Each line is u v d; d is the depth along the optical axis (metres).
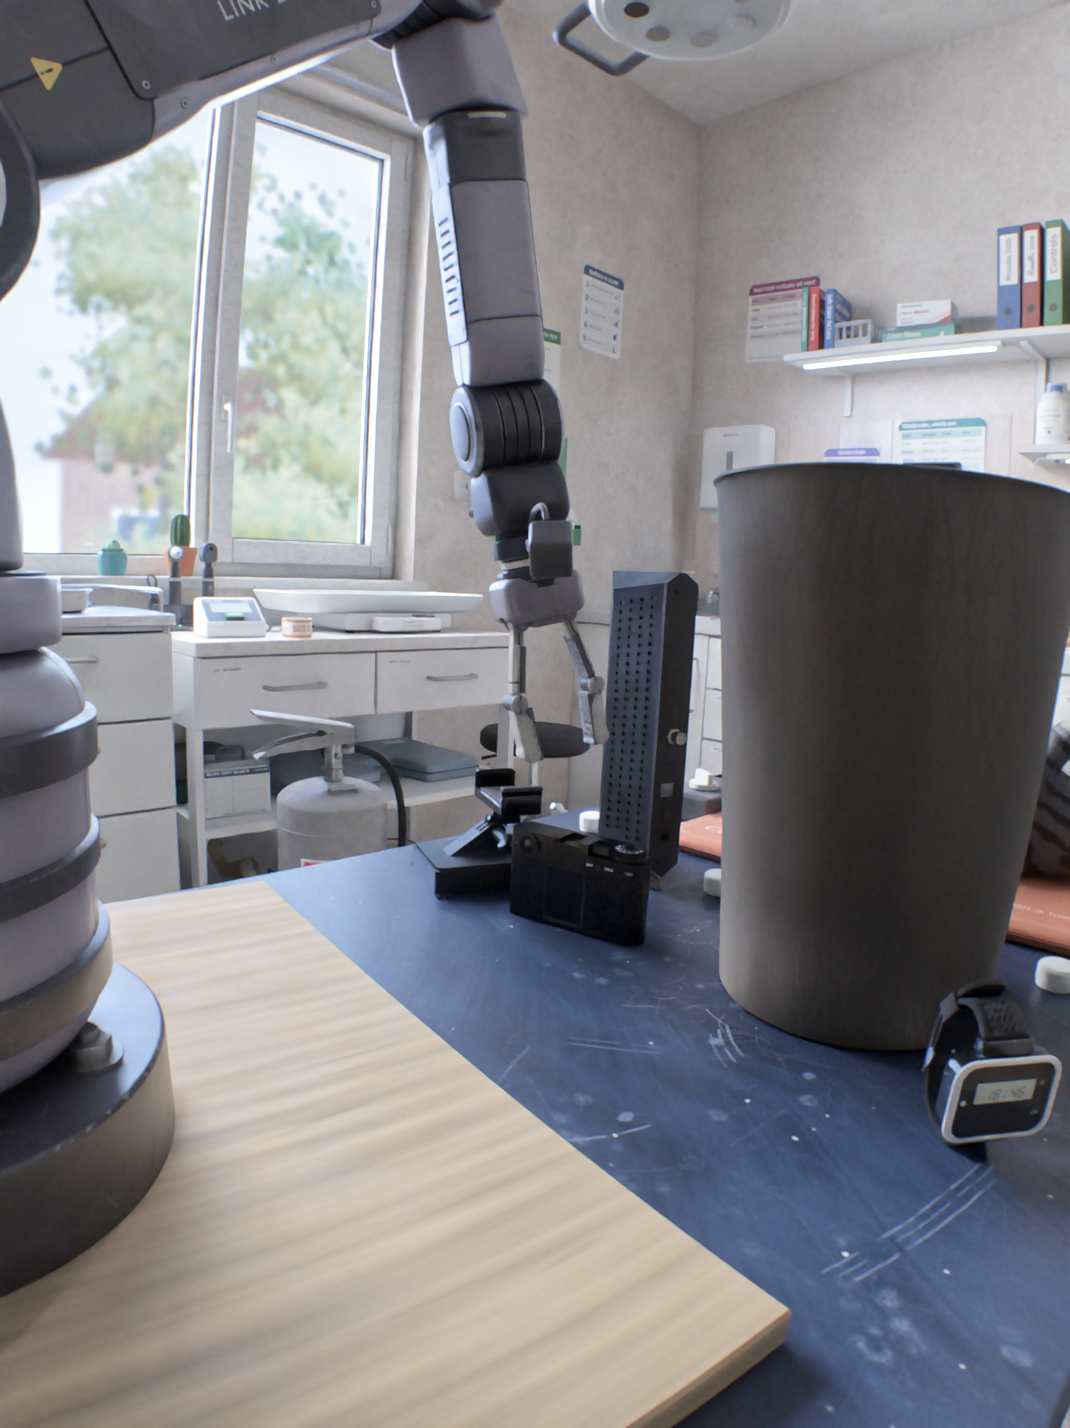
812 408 2.870
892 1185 0.319
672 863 0.672
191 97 0.288
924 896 0.398
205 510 2.124
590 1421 0.198
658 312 3.048
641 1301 0.243
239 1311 0.229
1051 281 2.026
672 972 0.525
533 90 2.494
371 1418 0.196
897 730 0.378
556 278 2.686
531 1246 0.268
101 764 1.444
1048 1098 0.319
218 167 1.971
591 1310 0.239
